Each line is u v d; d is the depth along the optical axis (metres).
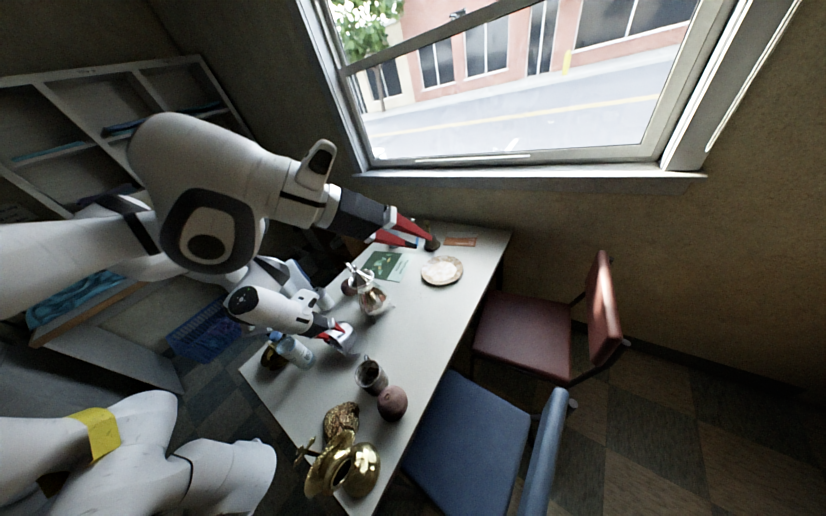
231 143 0.240
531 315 1.043
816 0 0.440
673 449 0.937
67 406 1.256
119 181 1.609
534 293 1.377
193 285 2.077
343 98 1.241
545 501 0.404
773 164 0.593
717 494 0.830
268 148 1.962
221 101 1.805
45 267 0.242
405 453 0.576
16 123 1.278
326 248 1.925
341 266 2.045
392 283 1.049
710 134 0.606
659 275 0.924
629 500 0.867
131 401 0.429
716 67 0.537
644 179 0.712
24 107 1.286
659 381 1.112
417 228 0.406
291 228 2.702
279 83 1.373
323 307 0.978
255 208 0.268
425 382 0.683
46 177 1.386
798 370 0.879
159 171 0.219
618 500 0.873
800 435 0.886
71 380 1.404
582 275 1.117
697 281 0.865
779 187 0.612
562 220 0.991
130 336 1.825
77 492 0.326
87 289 1.368
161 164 0.217
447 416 0.825
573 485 0.929
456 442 0.763
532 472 0.463
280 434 1.349
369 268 1.170
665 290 0.950
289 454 1.259
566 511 0.883
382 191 1.517
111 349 1.557
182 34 1.567
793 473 0.825
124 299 1.730
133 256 0.310
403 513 0.984
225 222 0.245
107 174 1.562
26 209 1.359
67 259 0.259
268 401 0.758
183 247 0.238
